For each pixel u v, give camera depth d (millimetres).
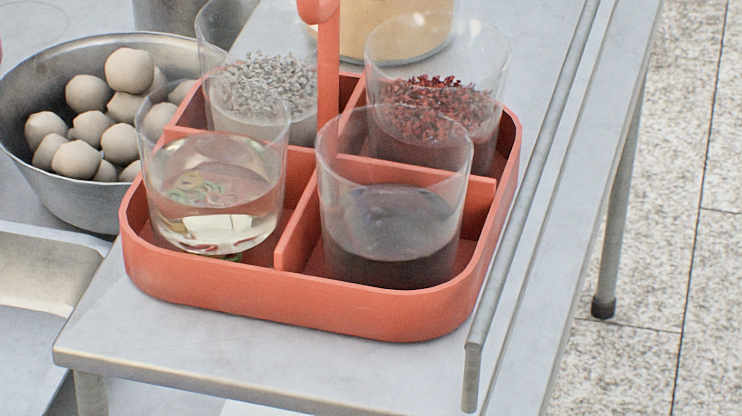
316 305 853
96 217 1197
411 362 852
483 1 1088
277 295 855
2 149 1181
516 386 1128
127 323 869
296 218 862
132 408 1107
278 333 865
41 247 1156
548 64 1040
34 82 1263
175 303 880
